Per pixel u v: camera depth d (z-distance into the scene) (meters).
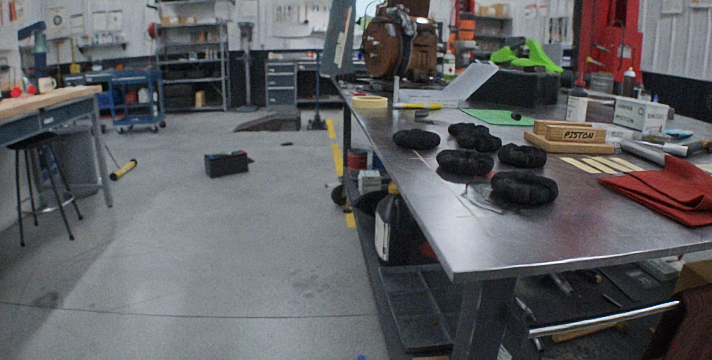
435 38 1.610
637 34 2.252
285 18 6.709
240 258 2.062
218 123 5.726
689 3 2.910
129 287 1.739
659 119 0.877
